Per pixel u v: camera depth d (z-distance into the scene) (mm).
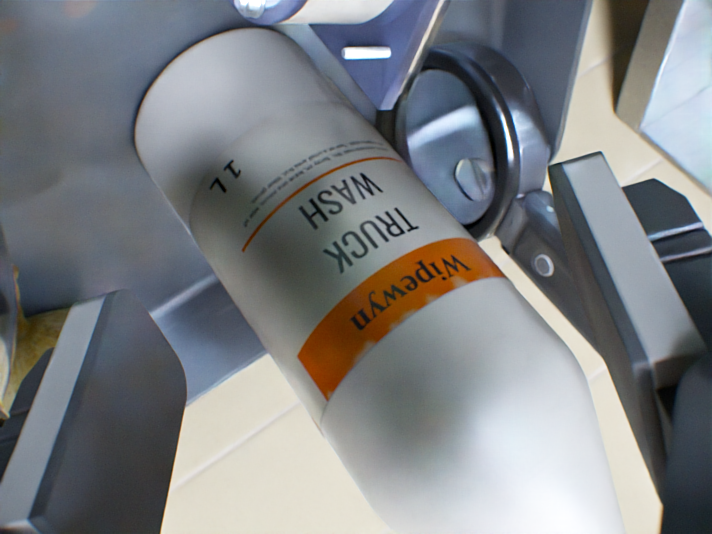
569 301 344
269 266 271
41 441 93
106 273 385
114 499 98
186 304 431
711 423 67
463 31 415
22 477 89
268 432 593
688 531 61
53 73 290
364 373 246
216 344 418
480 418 231
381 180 278
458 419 231
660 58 625
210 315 426
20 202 323
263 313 276
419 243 262
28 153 308
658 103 675
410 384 238
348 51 262
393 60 272
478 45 372
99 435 98
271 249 271
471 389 233
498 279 266
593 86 737
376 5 255
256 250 275
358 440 248
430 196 289
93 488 94
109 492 97
